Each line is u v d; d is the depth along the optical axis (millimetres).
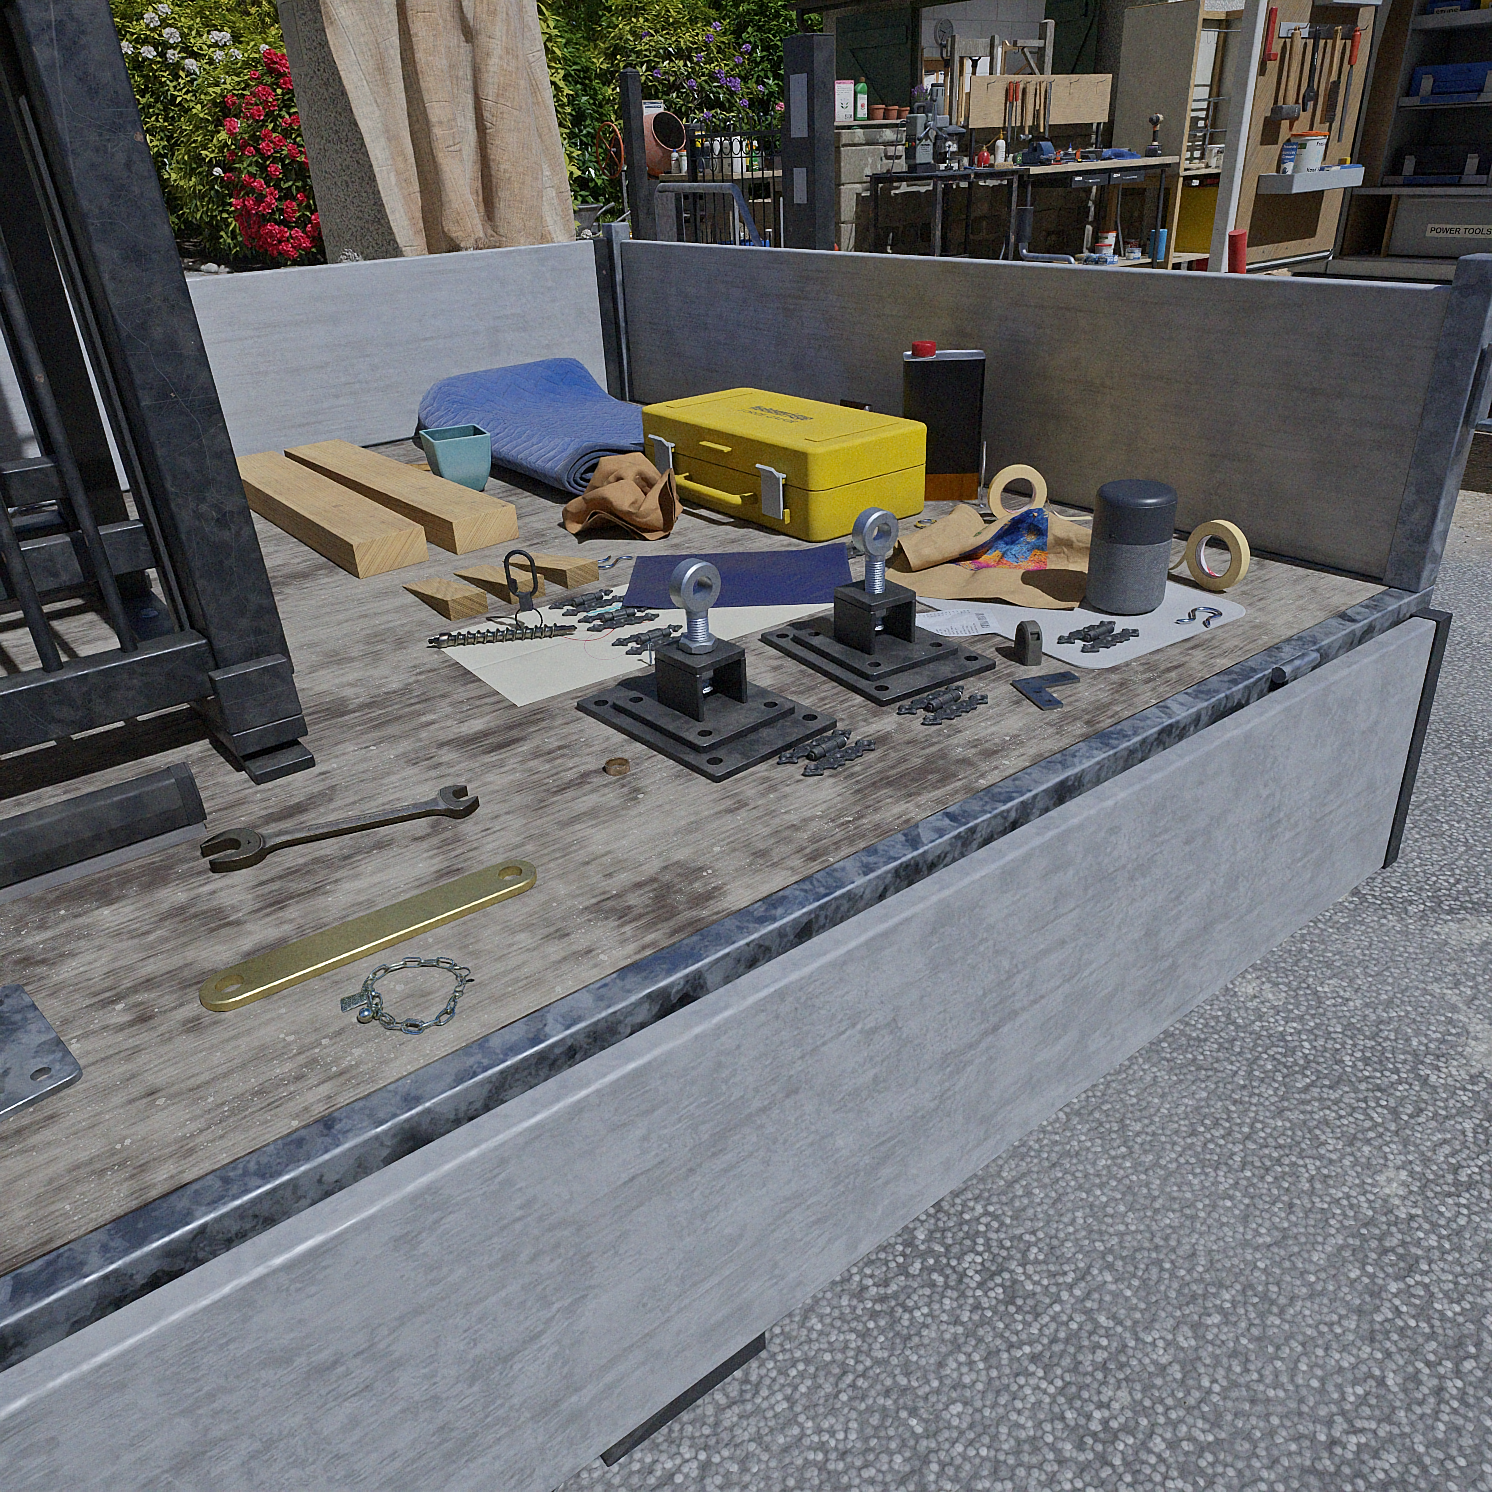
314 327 1917
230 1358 548
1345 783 1161
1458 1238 1204
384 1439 628
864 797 887
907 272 1646
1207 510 1391
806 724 984
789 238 4139
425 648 1195
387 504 1595
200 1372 540
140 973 730
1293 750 1060
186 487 915
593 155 12899
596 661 1143
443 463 1681
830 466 1410
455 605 1257
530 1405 694
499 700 1073
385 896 795
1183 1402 1062
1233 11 8034
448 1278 619
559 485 1651
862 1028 781
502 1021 675
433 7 4645
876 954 763
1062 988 935
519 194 5075
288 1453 589
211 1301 532
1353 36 3938
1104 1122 1364
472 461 1701
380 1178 590
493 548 1490
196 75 13310
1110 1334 1125
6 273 829
